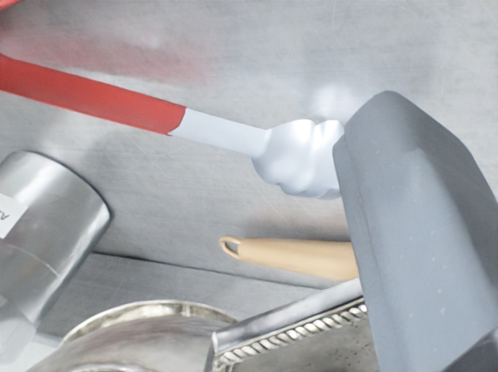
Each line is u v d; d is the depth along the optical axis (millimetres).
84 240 405
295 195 254
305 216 330
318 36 241
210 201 359
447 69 227
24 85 330
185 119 293
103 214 414
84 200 402
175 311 168
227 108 294
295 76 261
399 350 66
